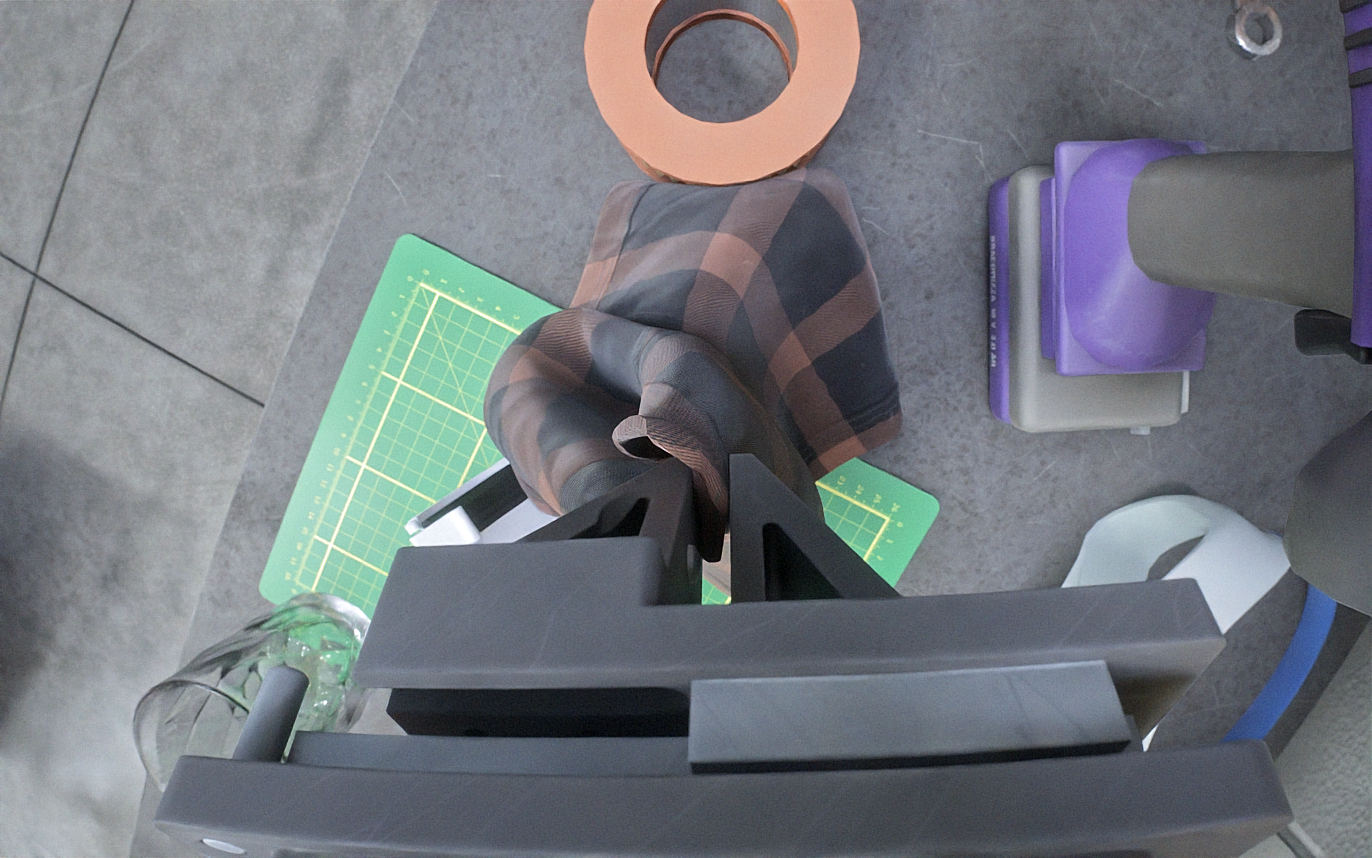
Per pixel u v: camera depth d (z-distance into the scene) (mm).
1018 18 317
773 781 59
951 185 331
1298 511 143
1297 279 163
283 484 374
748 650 69
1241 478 343
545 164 341
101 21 1220
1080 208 256
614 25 280
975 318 339
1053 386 297
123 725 1452
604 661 69
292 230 1260
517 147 340
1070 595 68
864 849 54
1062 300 271
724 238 268
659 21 298
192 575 1379
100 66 1234
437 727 81
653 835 57
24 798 1522
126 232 1280
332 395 361
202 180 1256
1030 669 66
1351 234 141
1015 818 54
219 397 1317
